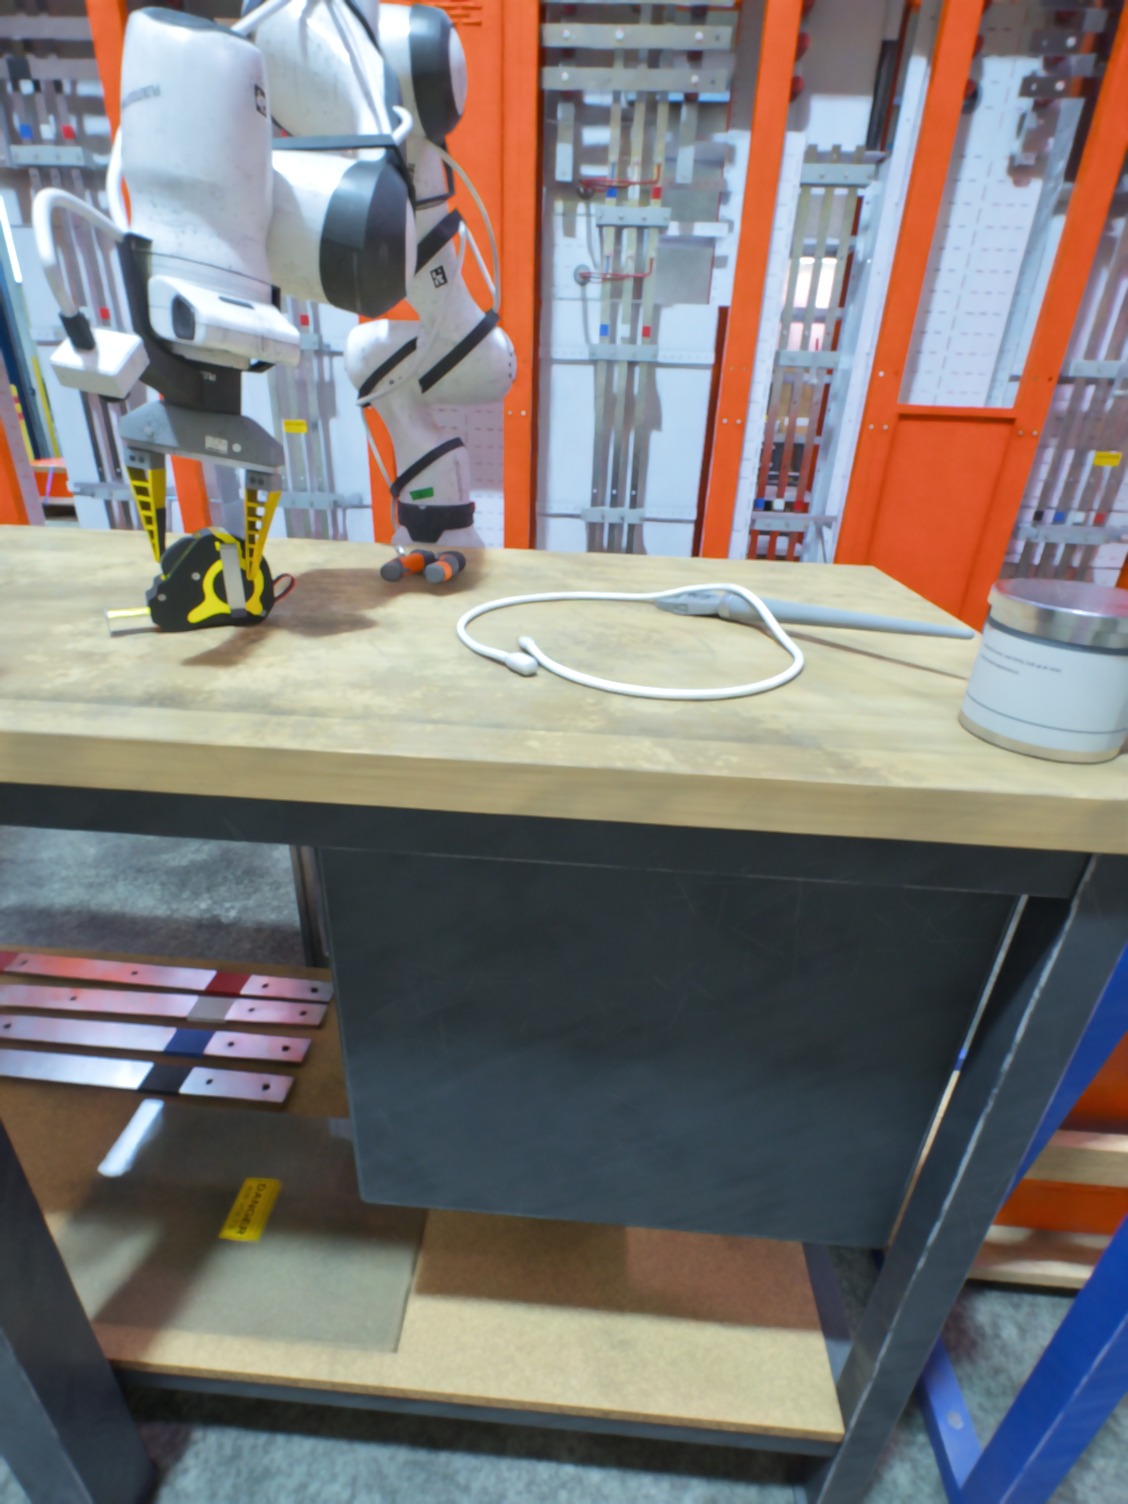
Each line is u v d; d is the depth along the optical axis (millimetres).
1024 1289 996
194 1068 1023
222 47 424
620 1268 816
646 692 476
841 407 2209
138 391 2342
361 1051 566
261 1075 1017
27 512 2476
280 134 2029
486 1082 572
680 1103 567
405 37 727
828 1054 535
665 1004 524
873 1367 642
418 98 753
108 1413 702
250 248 474
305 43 593
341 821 432
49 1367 616
